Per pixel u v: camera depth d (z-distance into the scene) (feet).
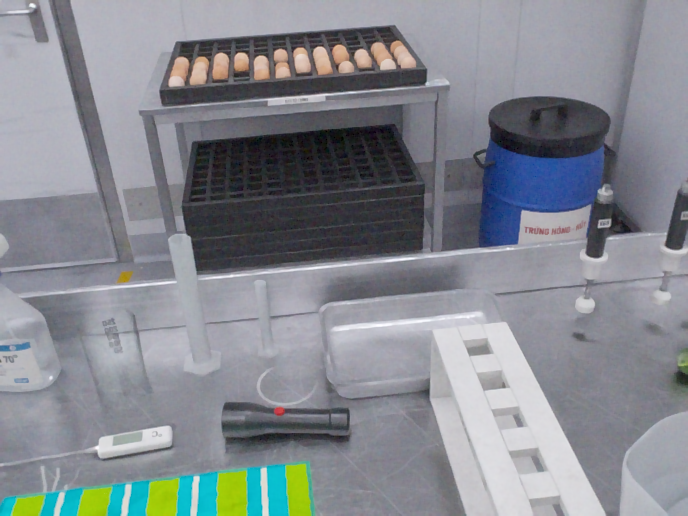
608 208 2.835
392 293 3.352
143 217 9.004
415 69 6.334
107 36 7.781
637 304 3.300
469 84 8.539
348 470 2.538
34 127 8.217
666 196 7.827
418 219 7.185
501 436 2.171
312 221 7.067
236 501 2.441
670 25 7.425
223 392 2.920
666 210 7.856
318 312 3.147
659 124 7.828
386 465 2.549
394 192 6.991
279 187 7.253
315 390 2.904
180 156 8.289
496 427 2.202
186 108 6.193
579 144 7.102
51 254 9.139
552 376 2.908
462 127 8.836
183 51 7.390
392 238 7.276
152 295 3.210
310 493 2.455
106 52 7.873
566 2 8.130
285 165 7.578
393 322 3.252
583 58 8.518
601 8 8.212
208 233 7.008
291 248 7.208
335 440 2.664
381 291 3.338
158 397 2.913
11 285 8.974
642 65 8.067
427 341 3.134
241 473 2.545
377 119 8.654
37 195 8.680
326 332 3.033
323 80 6.291
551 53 8.441
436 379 2.738
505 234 7.874
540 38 8.327
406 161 7.479
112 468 2.598
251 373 3.013
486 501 2.363
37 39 7.678
